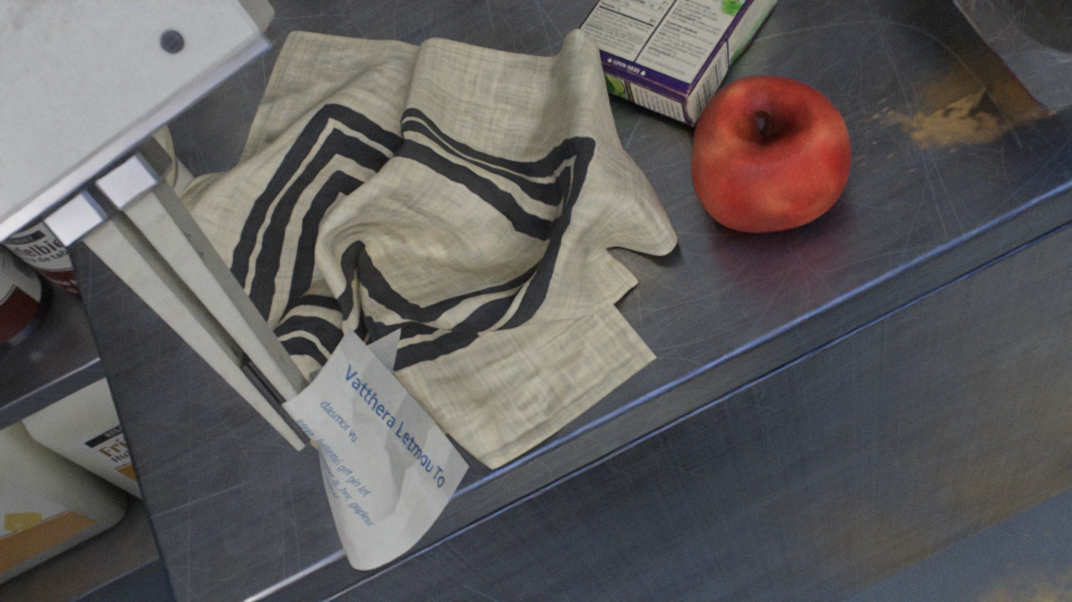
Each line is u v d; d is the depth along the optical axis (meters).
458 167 0.621
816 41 0.653
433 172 0.610
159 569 1.613
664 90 0.628
